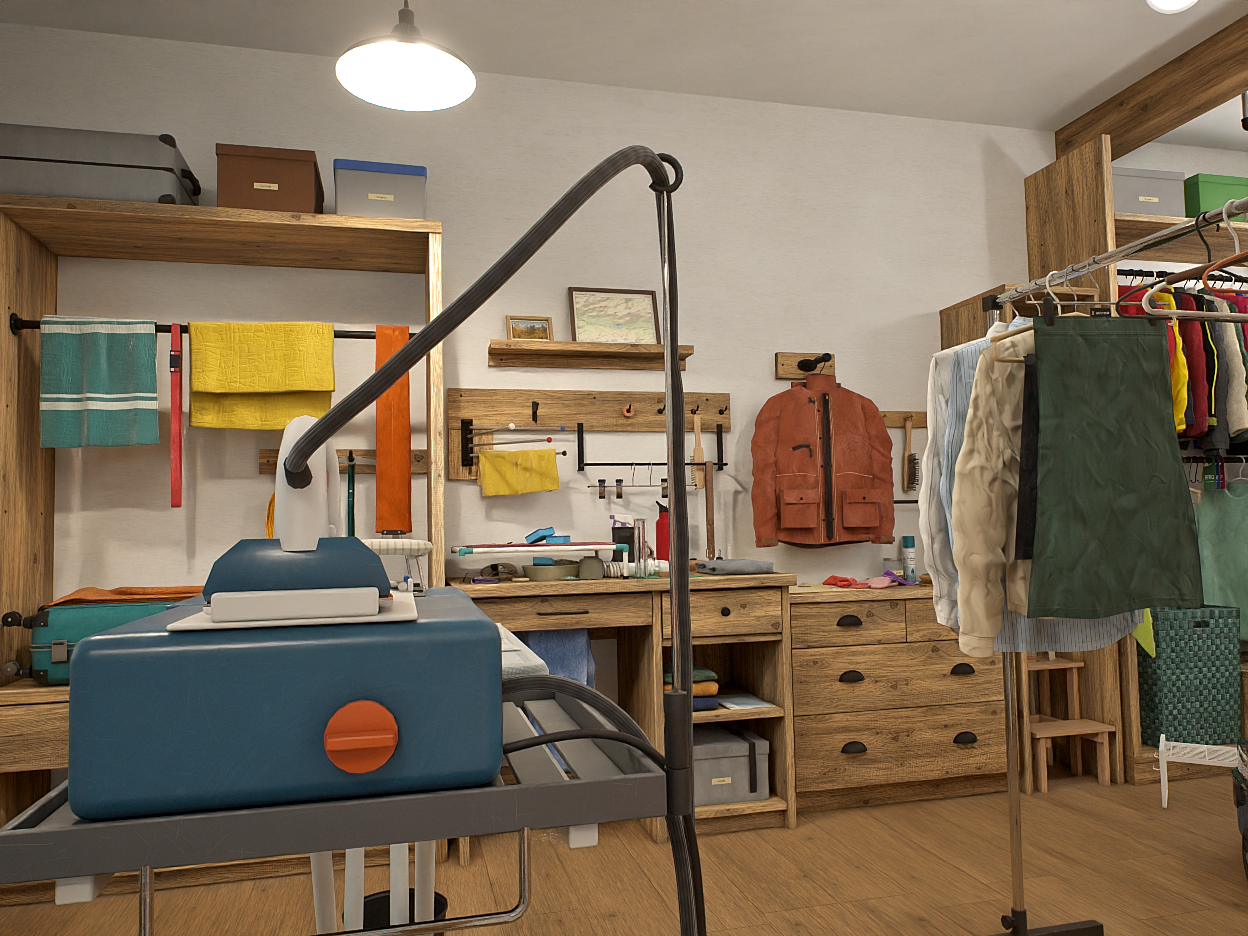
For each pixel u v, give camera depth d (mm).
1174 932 2272
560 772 710
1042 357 1779
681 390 718
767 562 3178
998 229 4083
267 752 551
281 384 2915
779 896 2543
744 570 3132
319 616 569
